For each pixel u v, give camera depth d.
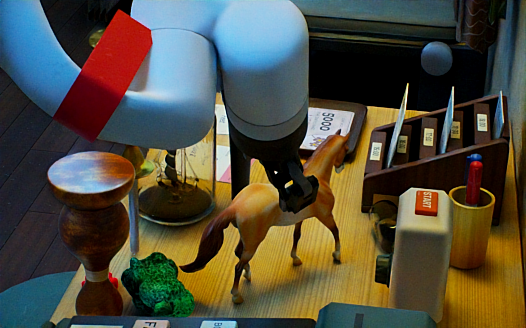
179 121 0.852
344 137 1.274
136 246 1.303
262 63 0.864
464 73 2.458
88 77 0.820
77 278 1.266
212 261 1.306
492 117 1.474
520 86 1.586
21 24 0.817
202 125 0.867
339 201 1.441
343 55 3.973
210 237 1.191
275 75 0.876
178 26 0.873
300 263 1.303
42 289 1.674
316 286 1.265
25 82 0.839
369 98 3.644
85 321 1.000
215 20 0.885
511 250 1.343
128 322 0.992
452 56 2.430
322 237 1.361
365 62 3.920
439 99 2.497
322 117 1.655
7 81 3.703
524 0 1.633
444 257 1.140
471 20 2.136
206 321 0.969
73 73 0.819
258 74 0.872
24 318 1.601
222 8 0.886
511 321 1.210
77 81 0.819
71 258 2.740
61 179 1.089
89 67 0.824
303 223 1.389
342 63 3.906
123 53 0.848
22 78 0.839
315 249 1.336
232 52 0.869
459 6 2.174
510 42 1.836
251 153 1.009
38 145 3.285
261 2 0.882
